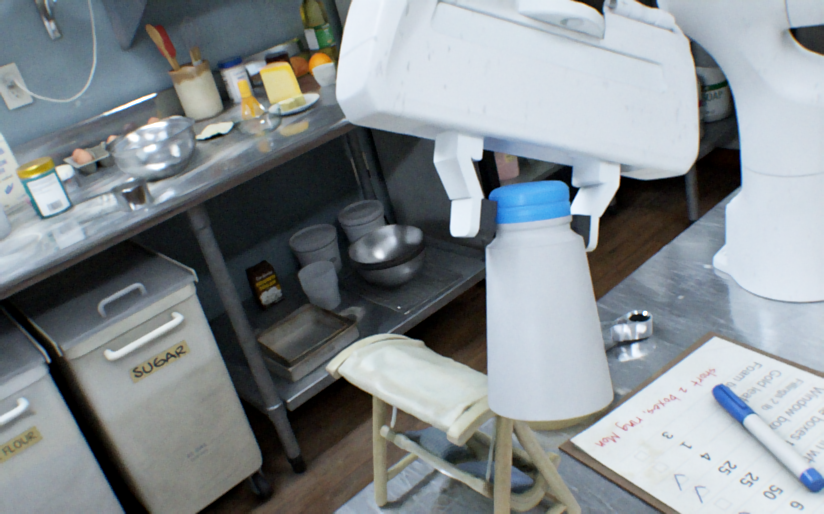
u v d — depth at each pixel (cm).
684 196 309.0
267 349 225.3
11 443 160.8
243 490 215.9
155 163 179.4
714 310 84.3
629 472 66.0
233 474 199.0
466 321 266.0
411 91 32.7
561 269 35.1
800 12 70.4
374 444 68.6
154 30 217.3
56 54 220.4
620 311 88.6
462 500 68.5
